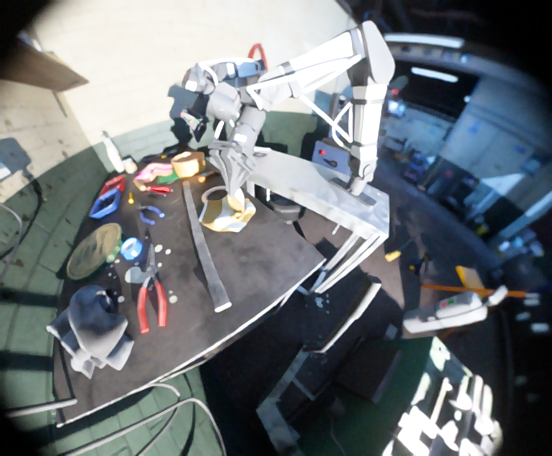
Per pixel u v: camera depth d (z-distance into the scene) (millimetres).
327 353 758
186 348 156
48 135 176
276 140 1373
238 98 194
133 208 366
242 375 665
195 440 195
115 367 108
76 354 78
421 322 672
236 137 231
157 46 346
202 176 466
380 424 199
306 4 419
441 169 2219
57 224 208
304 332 864
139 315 165
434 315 595
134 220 328
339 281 1134
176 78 534
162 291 202
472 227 1800
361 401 338
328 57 146
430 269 1176
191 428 226
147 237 289
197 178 463
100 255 224
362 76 175
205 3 270
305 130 1501
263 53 623
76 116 318
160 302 185
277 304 789
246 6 354
